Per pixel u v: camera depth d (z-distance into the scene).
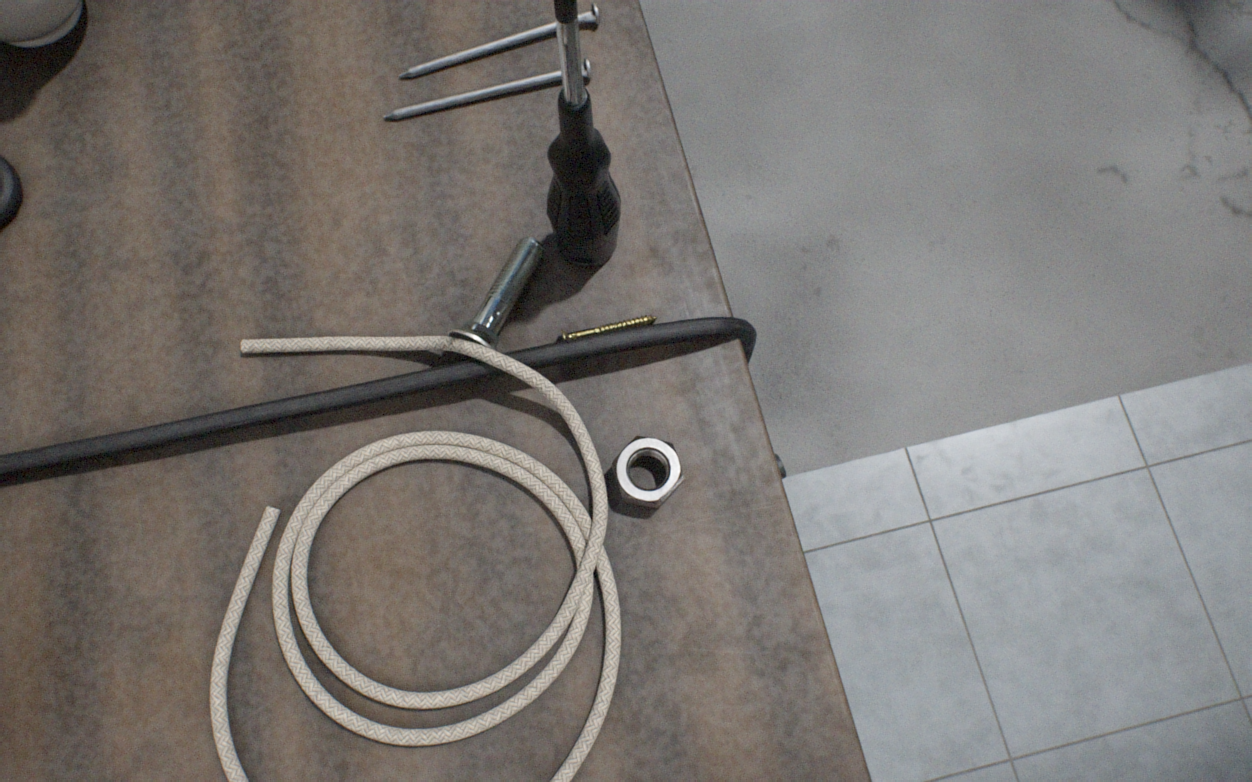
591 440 0.349
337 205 0.380
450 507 0.346
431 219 0.378
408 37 0.401
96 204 0.381
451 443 0.348
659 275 0.370
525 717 0.326
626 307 0.367
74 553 0.343
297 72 0.397
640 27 0.401
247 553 0.343
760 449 0.351
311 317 0.367
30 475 0.351
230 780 0.317
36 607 0.338
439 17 0.403
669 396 0.357
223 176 0.384
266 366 0.362
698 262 0.371
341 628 0.335
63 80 0.397
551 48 0.398
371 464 0.345
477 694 0.324
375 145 0.387
